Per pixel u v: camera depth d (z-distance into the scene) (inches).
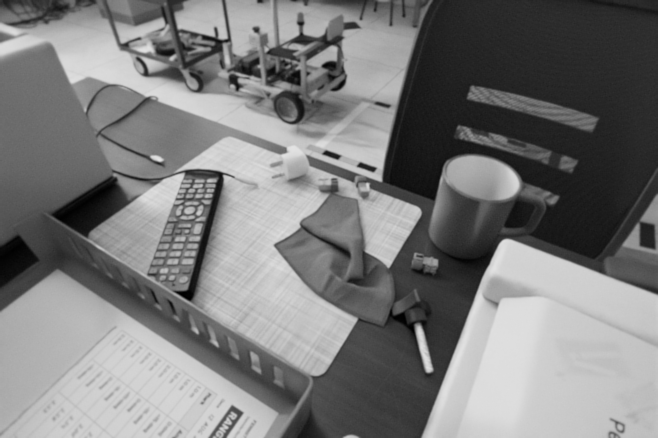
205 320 12.53
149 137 24.12
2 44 15.07
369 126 81.09
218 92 91.35
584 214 25.96
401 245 17.80
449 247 17.05
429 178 32.00
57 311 14.93
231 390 12.88
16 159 15.96
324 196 20.19
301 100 72.85
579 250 27.56
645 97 21.93
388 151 30.25
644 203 22.90
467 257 17.08
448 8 25.01
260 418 12.26
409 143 30.42
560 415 9.84
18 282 15.76
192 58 89.17
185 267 15.74
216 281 16.22
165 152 22.97
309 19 130.06
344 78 81.19
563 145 25.53
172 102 87.68
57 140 17.15
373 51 110.48
